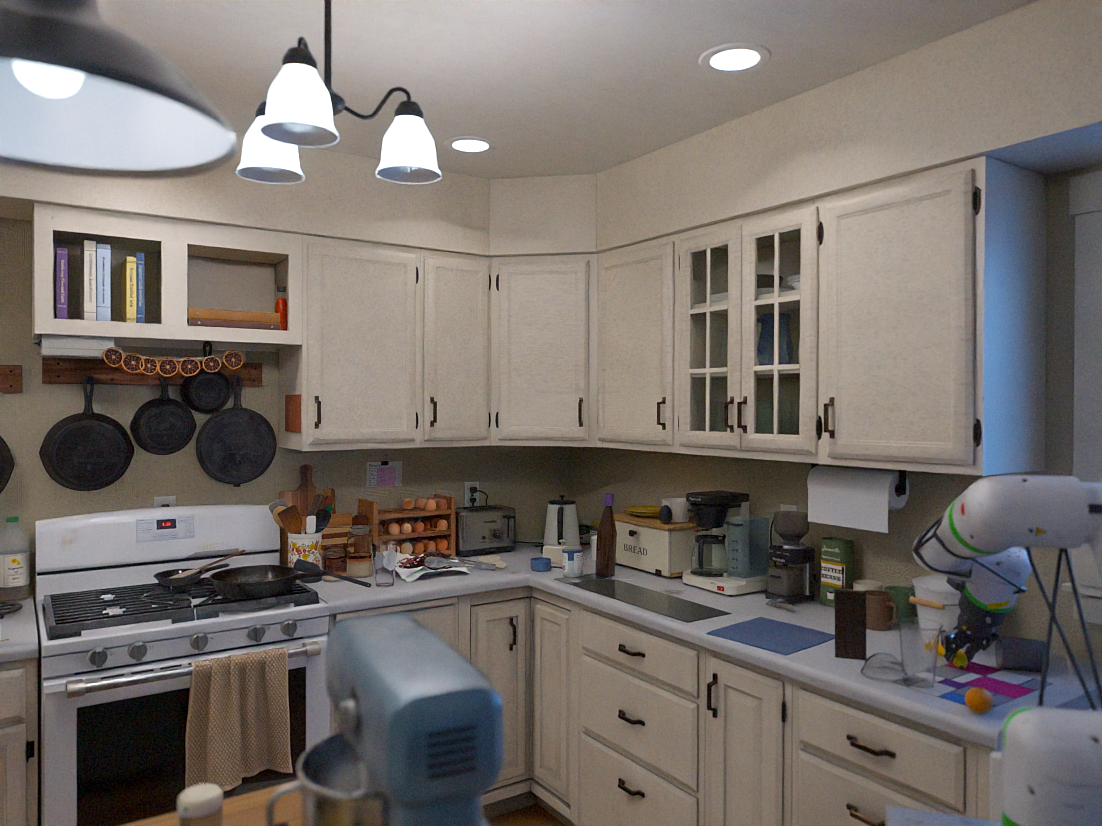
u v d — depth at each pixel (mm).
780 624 2289
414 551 3210
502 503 3625
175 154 894
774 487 2809
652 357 2860
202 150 874
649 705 2416
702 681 2249
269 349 3028
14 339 2597
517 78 2211
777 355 2391
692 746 2265
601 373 3095
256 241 2722
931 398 1994
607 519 2924
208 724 2228
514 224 3177
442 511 3251
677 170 2736
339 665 955
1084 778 1112
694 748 2263
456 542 3296
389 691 798
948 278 1957
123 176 917
